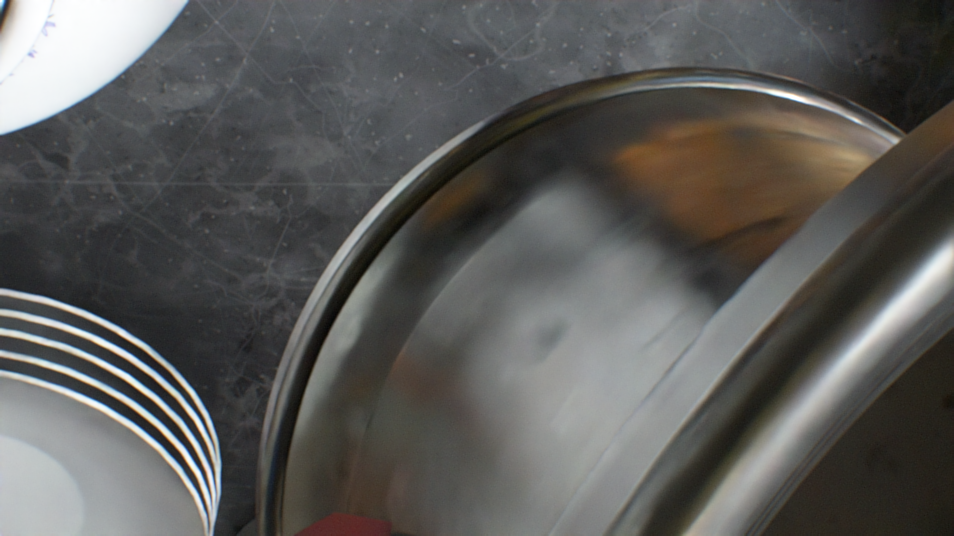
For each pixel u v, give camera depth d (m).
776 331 0.074
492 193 0.180
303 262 0.589
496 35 0.535
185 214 0.577
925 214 0.074
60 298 0.598
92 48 0.408
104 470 0.585
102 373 0.571
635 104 0.186
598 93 0.188
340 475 0.176
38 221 0.579
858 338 0.073
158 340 0.610
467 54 0.539
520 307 0.161
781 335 0.073
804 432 0.073
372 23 0.533
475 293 0.168
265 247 0.585
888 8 0.529
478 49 0.538
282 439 0.184
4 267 0.590
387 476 0.167
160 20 0.419
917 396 0.203
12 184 0.570
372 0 0.528
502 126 0.186
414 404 0.166
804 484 0.201
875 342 0.073
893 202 0.075
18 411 0.567
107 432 0.568
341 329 0.182
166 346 0.611
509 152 0.184
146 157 0.563
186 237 0.582
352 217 0.577
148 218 0.578
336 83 0.546
